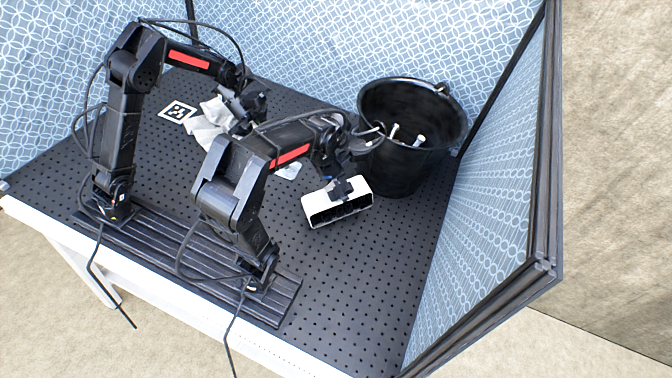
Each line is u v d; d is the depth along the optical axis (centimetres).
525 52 93.2
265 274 74.5
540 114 51.6
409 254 98.5
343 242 98.0
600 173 121.4
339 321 84.0
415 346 74.7
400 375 68.2
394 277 93.3
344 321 84.1
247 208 50.1
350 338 81.8
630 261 141.7
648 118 104.4
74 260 123.0
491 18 95.3
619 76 99.9
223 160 53.0
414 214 108.4
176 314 137.3
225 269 84.1
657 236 129.6
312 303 85.8
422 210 109.3
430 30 103.7
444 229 99.8
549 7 76.8
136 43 74.1
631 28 91.7
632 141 110.5
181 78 134.3
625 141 111.2
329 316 84.4
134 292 140.4
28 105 94.4
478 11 95.4
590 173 122.8
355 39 115.0
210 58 86.1
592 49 98.0
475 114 115.3
